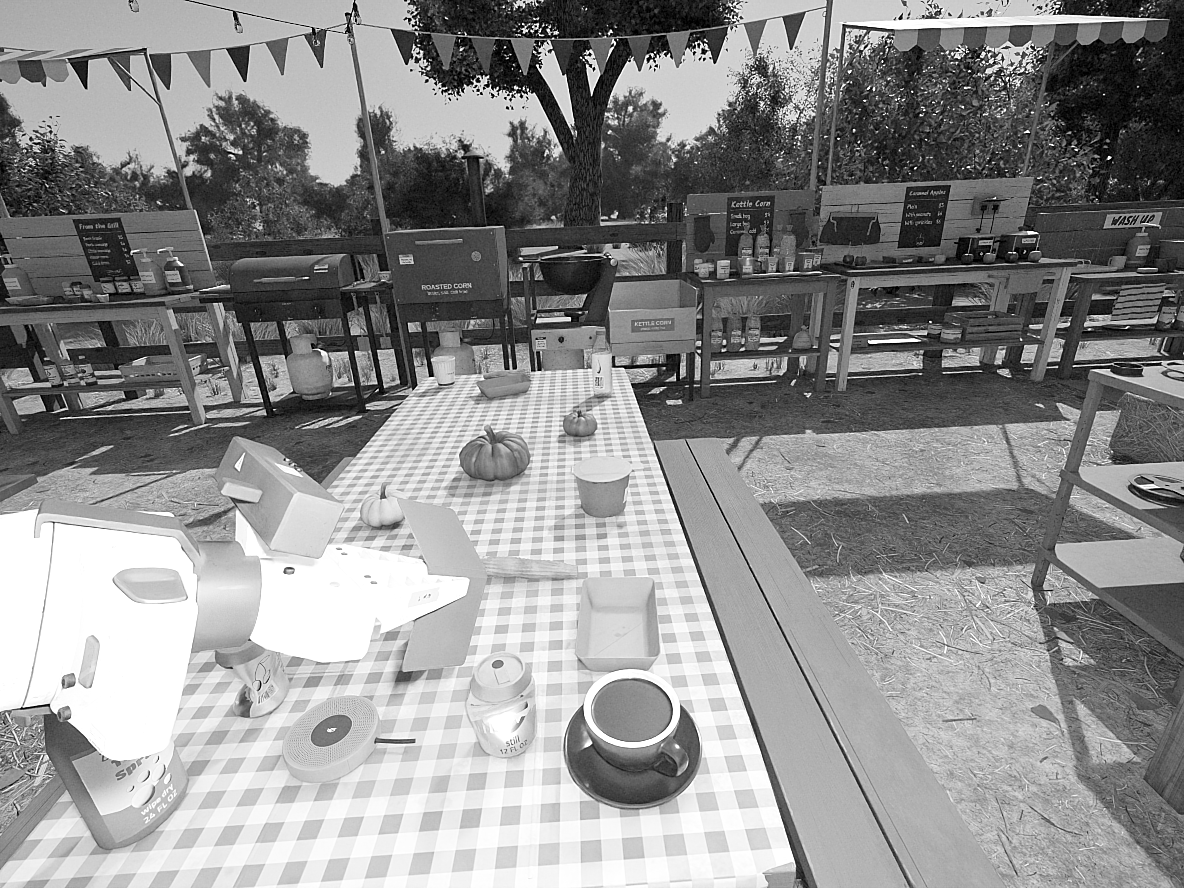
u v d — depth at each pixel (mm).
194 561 283
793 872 520
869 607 1987
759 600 1351
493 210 16025
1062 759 1428
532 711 653
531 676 629
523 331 4717
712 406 4031
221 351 4433
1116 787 1356
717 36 3967
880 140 6772
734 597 1365
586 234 4456
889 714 1040
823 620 1279
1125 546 1990
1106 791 1348
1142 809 1306
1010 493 2697
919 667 1725
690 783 578
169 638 227
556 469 1341
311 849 552
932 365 4775
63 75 3129
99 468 3429
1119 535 2336
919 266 4031
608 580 874
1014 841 1253
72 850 560
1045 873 1192
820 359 4132
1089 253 4504
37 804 943
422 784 611
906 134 6794
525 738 635
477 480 1303
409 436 1583
